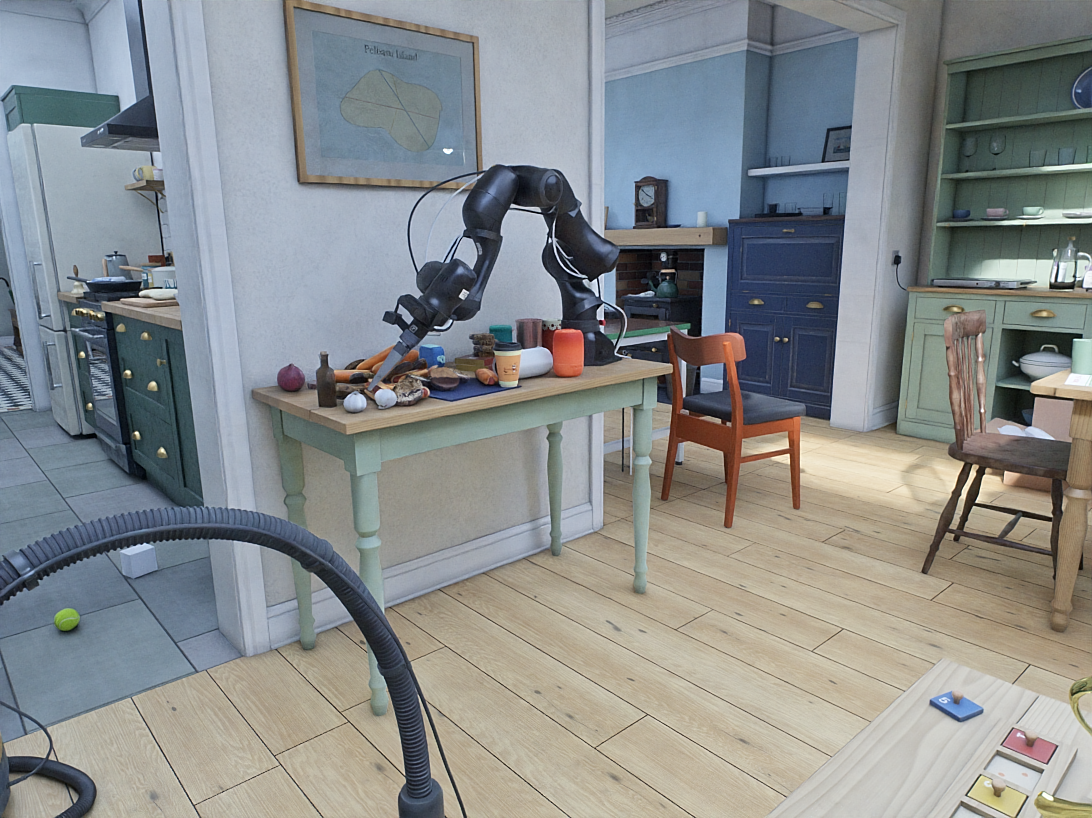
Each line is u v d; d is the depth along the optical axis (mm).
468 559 2652
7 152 5109
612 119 6047
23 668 2124
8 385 6538
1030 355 4049
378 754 1746
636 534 2475
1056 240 4138
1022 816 856
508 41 2438
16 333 8790
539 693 1973
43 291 4501
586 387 2116
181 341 2809
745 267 5202
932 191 4610
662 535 3018
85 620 2393
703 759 1714
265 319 2059
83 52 5301
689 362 3120
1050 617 2257
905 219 4517
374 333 2286
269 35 1948
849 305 4519
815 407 4957
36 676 2083
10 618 2413
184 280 2023
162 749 1773
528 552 2840
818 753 1729
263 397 1985
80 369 4488
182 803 1600
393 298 2310
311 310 2142
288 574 2225
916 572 2655
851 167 4378
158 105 1953
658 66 5611
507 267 2582
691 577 2640
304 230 2091
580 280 2290
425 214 2337
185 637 2280
